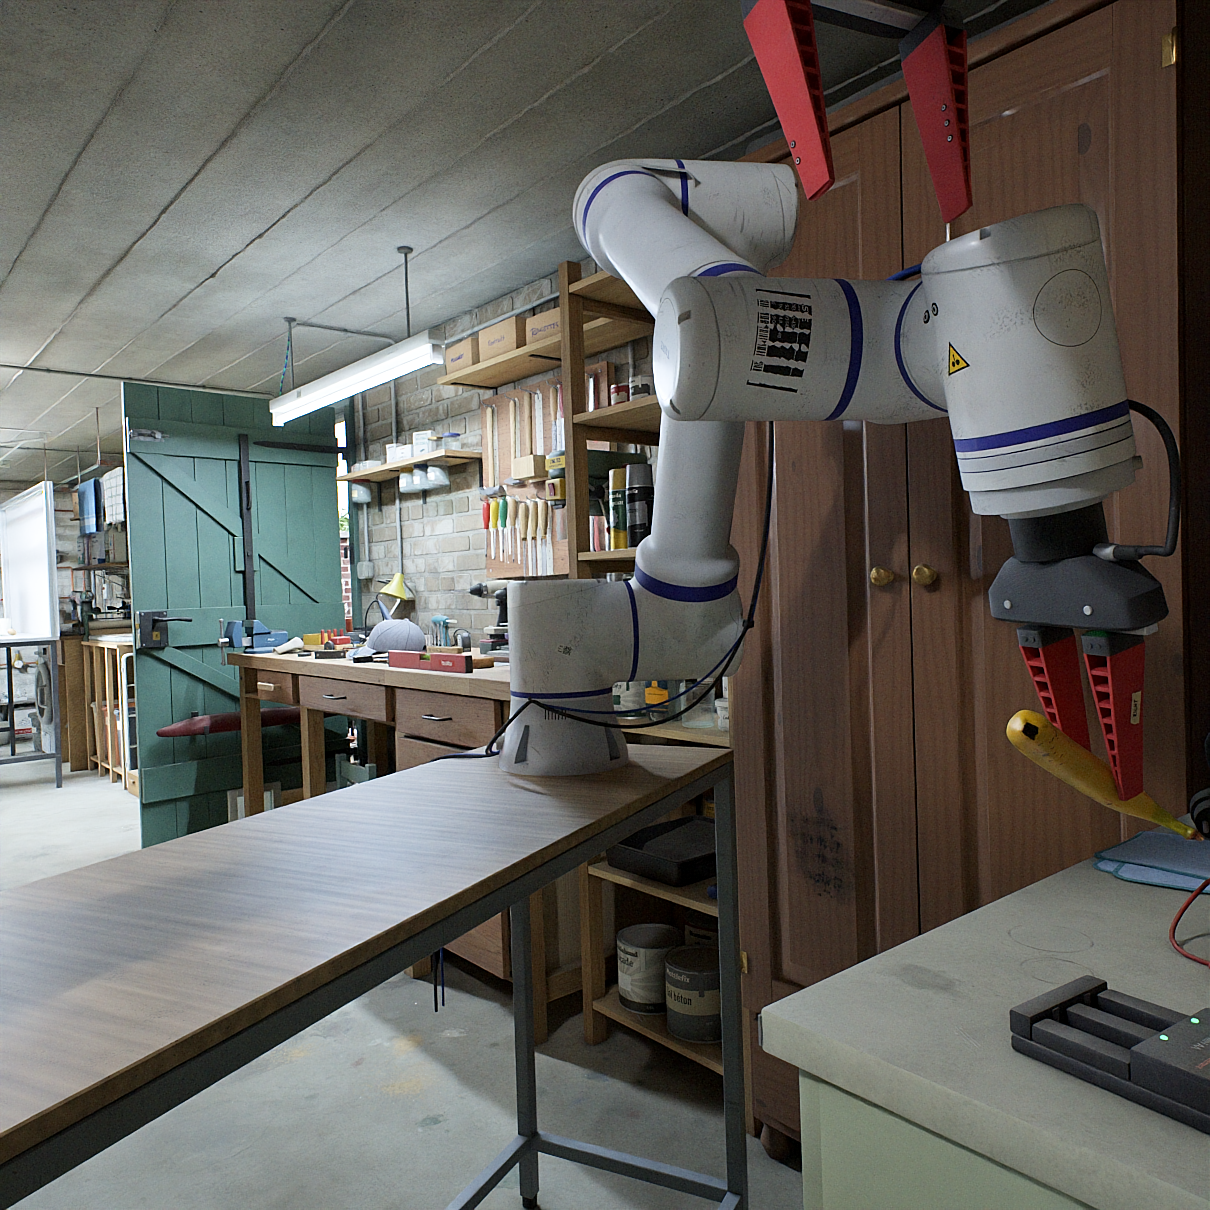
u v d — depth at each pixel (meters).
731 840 1.533
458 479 3.654
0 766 6.658
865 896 1.636
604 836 1.131
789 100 0.489
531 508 3.166
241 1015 0.642
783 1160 1.853
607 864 2.323
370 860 0.978
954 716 1.489
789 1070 1.781
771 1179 1.796
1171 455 0.560
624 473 2.296
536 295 3.221
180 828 3.859
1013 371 0.560
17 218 2.581
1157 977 0.635
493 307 3.422
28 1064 0.575
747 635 1.811
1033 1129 0.472
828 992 0.625
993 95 1.405
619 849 2.262
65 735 6.726
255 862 0.986
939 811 1.516
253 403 4.084
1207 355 1.286
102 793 5.595
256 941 0.762
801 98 0.482
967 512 1.466
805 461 1.692
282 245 2.817
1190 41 1.244
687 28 1.794
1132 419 1.275
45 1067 0.570
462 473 3.637
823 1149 0.579
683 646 1.430
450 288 3.271
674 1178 1.600
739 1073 1.544
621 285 2.243
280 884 0.908
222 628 3.615
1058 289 0.545
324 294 3.301
